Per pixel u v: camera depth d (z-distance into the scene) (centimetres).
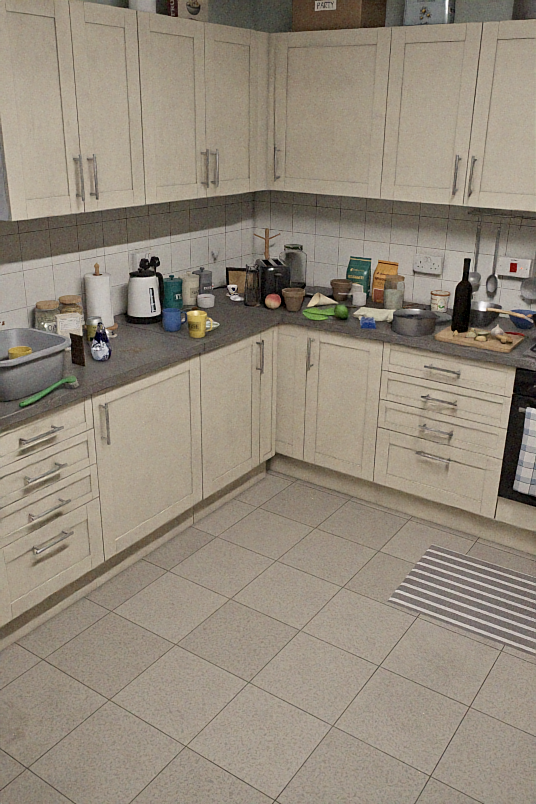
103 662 256.3
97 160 275.8
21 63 240.5
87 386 255.6
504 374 301.1
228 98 330.5
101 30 264.3
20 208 251.7
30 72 244.0
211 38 311.9
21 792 206.9
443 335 315.5
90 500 273.2
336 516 352.4
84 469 266.9
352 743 225.0
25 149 248.9
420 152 321.4
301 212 399.7
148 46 283.6
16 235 289.3
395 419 337.0
